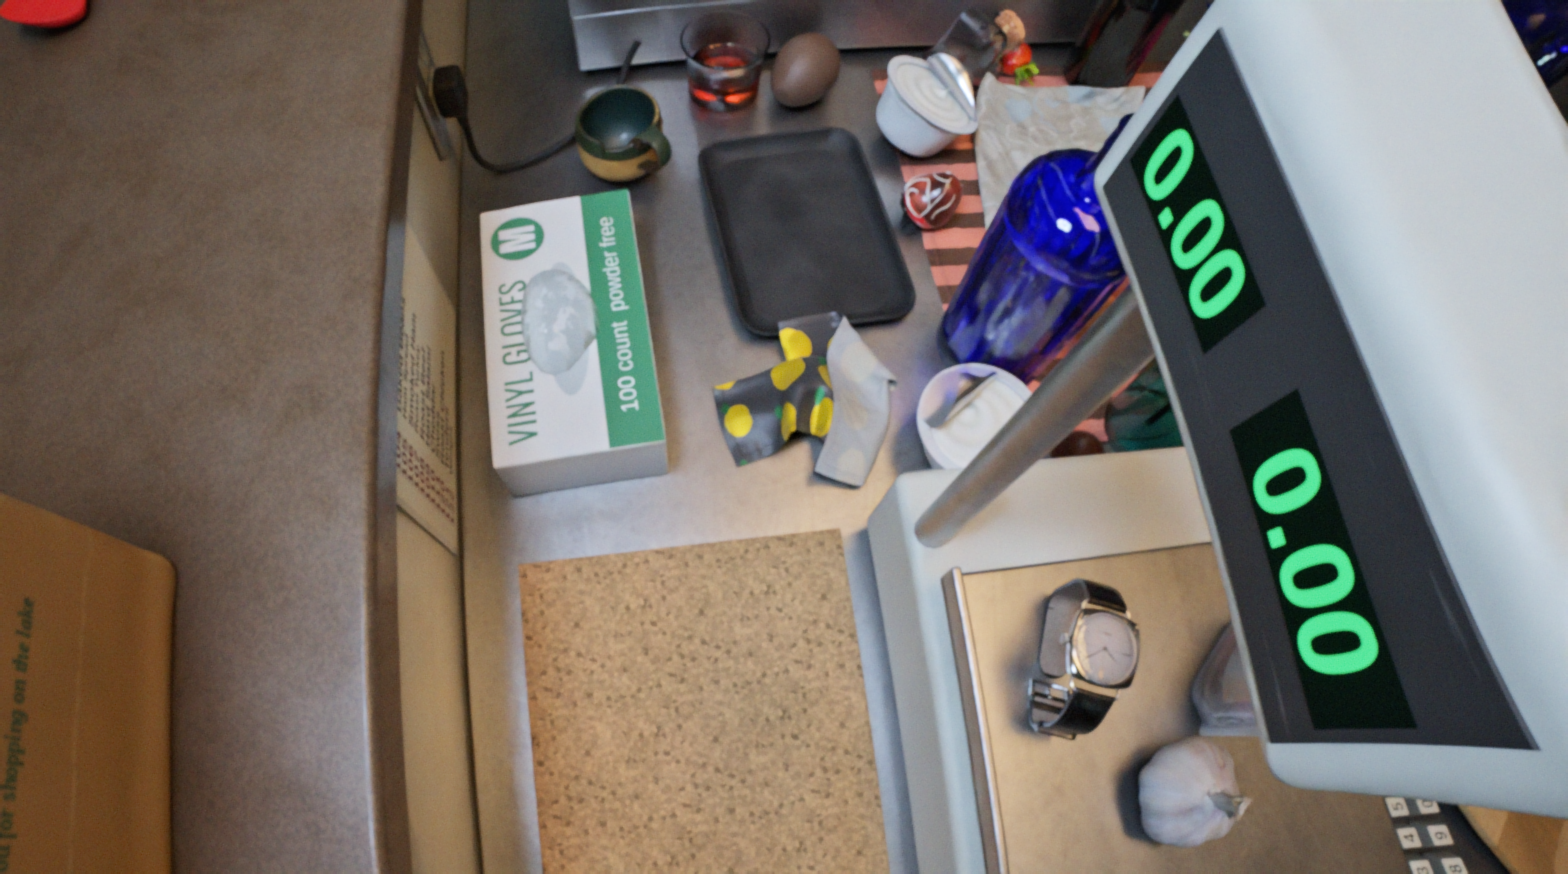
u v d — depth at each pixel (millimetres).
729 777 507
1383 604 123
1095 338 225
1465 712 112
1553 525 104
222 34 400
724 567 543
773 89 627
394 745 310
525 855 502
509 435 510
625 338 526
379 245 353
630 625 535
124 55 399
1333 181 125
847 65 668
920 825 464
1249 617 157
